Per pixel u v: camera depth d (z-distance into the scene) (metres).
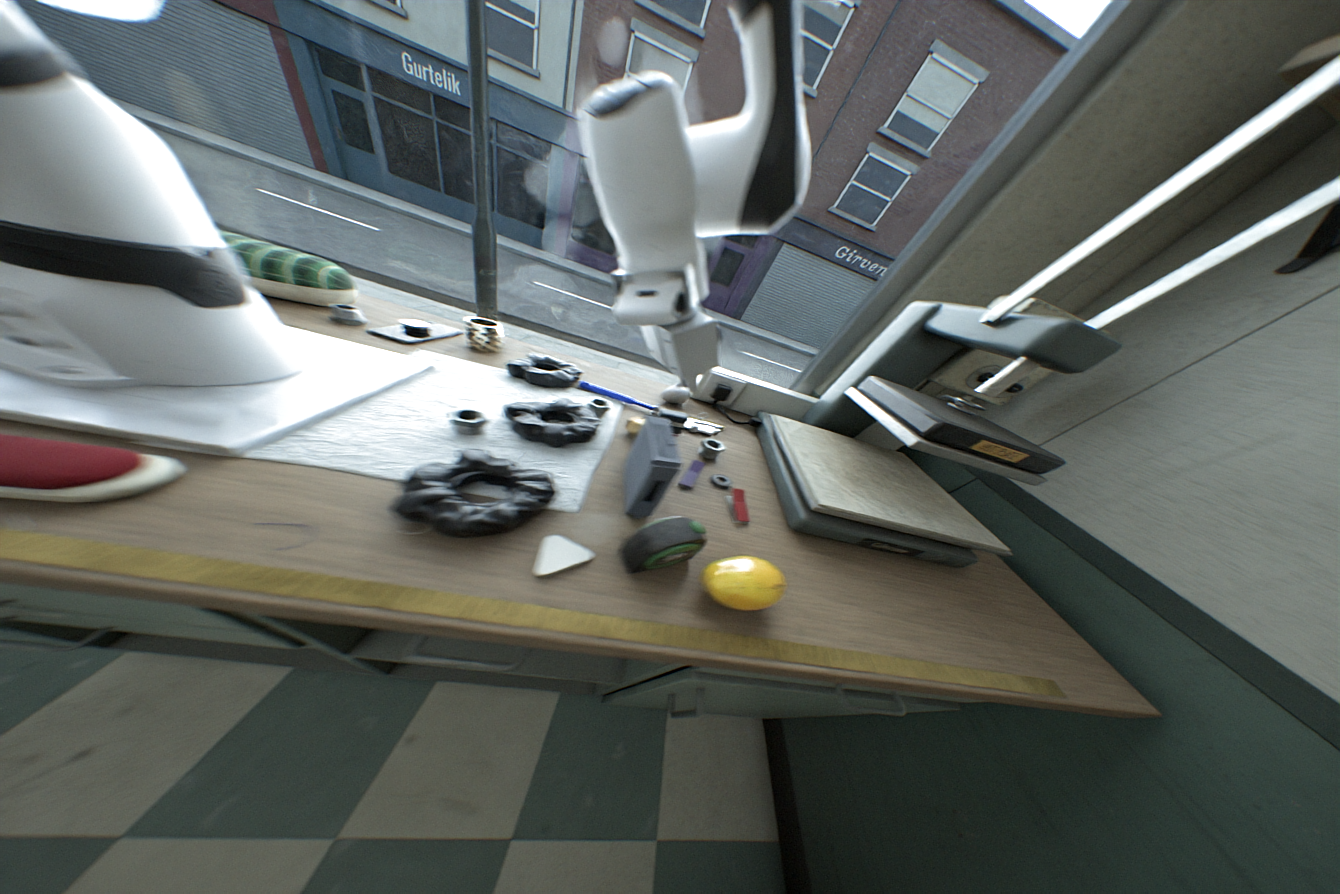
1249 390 0.386
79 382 0.246
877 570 0.397
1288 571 0.323
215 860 0.498
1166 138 0.421
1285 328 0.380
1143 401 0.465
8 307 0.221
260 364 0.310
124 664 0.630
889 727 0.601
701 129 0.271
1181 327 0.459
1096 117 0.410
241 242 0.442
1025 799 0.419
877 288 0.616
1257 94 0.390
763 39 0.214
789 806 0.723
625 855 0.629
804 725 0.774
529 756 0.700
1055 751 0.412
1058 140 0.427
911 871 0.493
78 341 0.236
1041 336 0.312
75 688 0.589
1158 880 0.321
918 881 0.482
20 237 0.199
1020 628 0.391
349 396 0.338
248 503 0.228
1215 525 0.371
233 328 0.285
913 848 0.502
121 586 0.174
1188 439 0.414
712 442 0.504
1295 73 0.335
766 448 0.569
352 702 0.684
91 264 0.217
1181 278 0.303
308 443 0.286
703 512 0.384
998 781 0.447
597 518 0.322
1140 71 0.382
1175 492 0.407
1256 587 0.335
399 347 0.483
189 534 0.202
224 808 0.537
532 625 0.220
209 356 0.281
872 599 0.350
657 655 0.237
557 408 0.436
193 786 0.545
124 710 0.586
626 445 0.455
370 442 0.310
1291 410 0.356
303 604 0.191
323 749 0.620
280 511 0.231
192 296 0.255
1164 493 0.414
